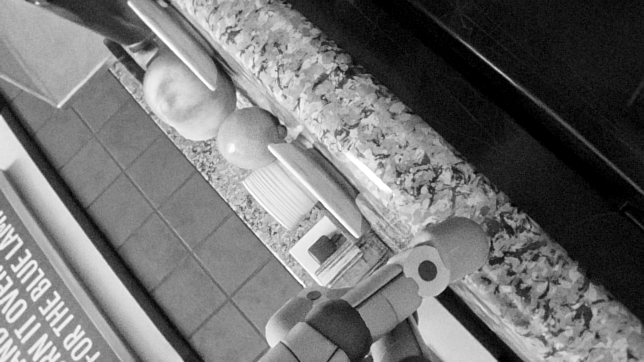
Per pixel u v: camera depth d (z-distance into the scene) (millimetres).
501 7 308
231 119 427
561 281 245
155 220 906
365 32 345
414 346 191
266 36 301
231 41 309
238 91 591
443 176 266
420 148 271
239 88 584
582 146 285
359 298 189
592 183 408
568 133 288
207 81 394
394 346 192
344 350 178
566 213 299
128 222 914
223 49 328
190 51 375
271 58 297
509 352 415
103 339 871
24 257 932
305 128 304
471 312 405
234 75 460
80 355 872
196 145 908
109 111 971
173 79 466
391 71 336
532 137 312
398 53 338
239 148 422
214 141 904
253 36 302
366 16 348
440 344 370
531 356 283
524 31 302
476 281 257
